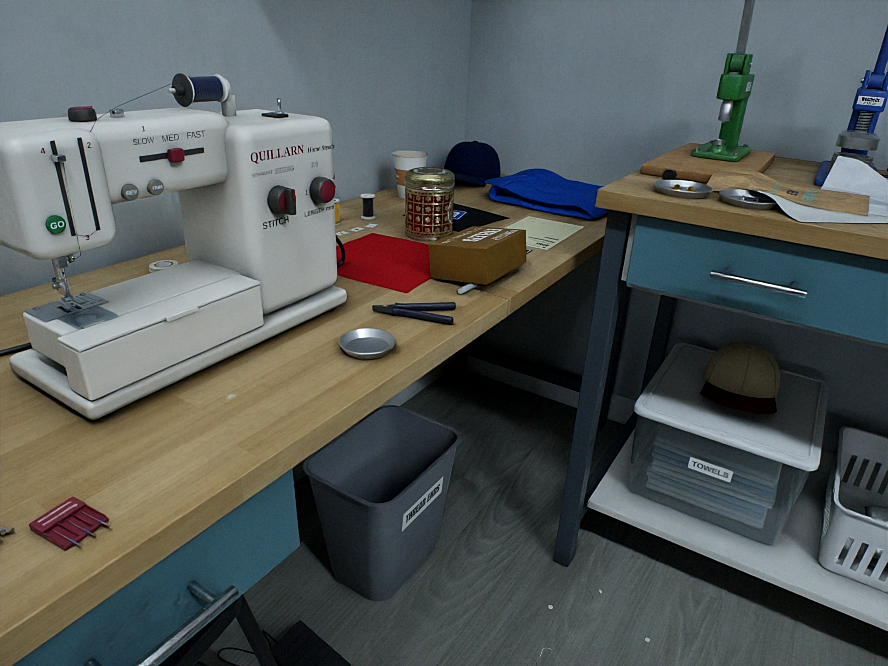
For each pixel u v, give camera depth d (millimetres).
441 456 1292
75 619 449
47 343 636
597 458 1826
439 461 1277
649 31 1551
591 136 1730
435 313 911
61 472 555
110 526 491
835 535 1204
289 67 1283
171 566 540
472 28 1808
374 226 1313
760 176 1135
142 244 1109
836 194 1074
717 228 960
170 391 688
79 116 592
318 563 1422
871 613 1149
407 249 1178
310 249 833
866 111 1193
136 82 1018
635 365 1908
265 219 751
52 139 545
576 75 1692
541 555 1470
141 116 647
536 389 2142
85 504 510
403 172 1514
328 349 794
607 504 1409
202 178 698
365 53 1465
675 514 1386
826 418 1648
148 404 662
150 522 503
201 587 560
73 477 549
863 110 1183
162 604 542
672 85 1567
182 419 639
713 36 1478
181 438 609
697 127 1571
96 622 486
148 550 491
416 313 884
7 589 435
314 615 1292
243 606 805
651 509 1398
